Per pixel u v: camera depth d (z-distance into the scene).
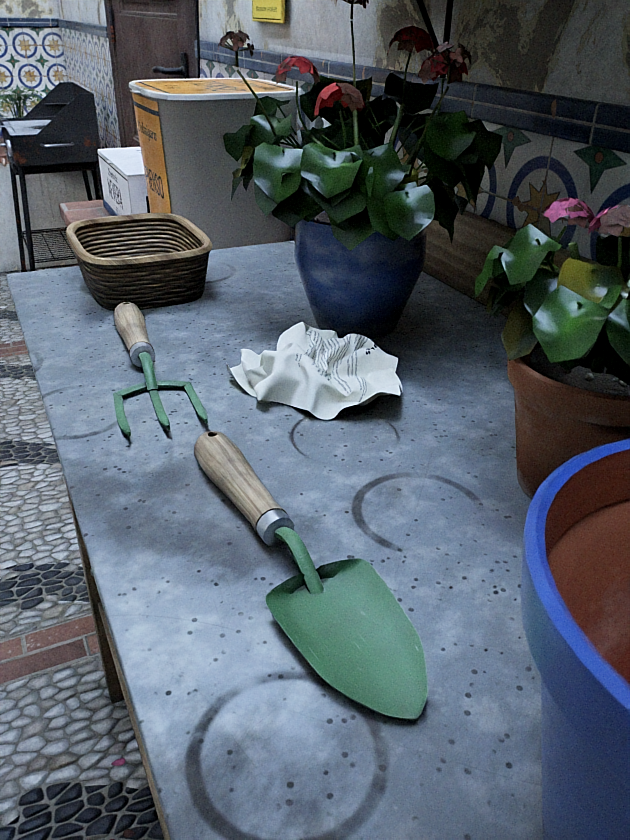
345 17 1.110
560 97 0.737
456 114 0.667
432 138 0.656
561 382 0.480
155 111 1.121
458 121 0.667
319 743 0.359
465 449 0.602
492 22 0.822
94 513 0.517
